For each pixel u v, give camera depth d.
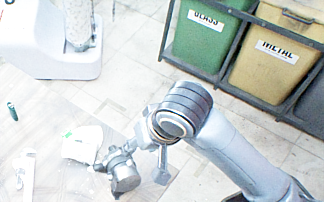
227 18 1.765
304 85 1.729
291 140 1.943
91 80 2.268
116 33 2.448
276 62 1.763
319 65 1.609
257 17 1.639
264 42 1.726
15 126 1.099
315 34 1.537
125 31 2.450
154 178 0.585
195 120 0.485
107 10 2.567
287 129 1.977
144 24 2.467
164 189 0.957
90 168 1.006
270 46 1.720
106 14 2.548
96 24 2.243
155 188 0.961
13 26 2.042
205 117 0.504
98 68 2.185
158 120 0.520
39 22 2.091
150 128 0.577
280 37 1.653
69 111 1.108
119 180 0.890
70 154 0.969
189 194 1.846
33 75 2.254
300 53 1.646
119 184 0.900
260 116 2.032
